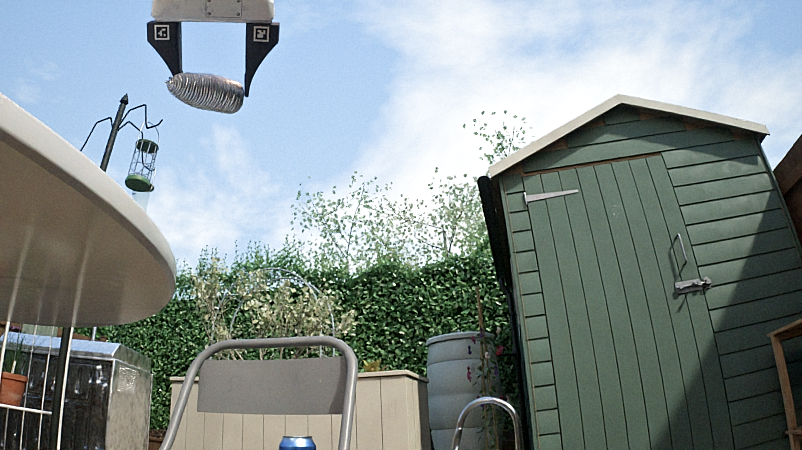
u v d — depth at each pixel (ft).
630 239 7.477
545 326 7.307
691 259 7.010
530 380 6.973
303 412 2.937
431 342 11.351
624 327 6.915
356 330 18.133
